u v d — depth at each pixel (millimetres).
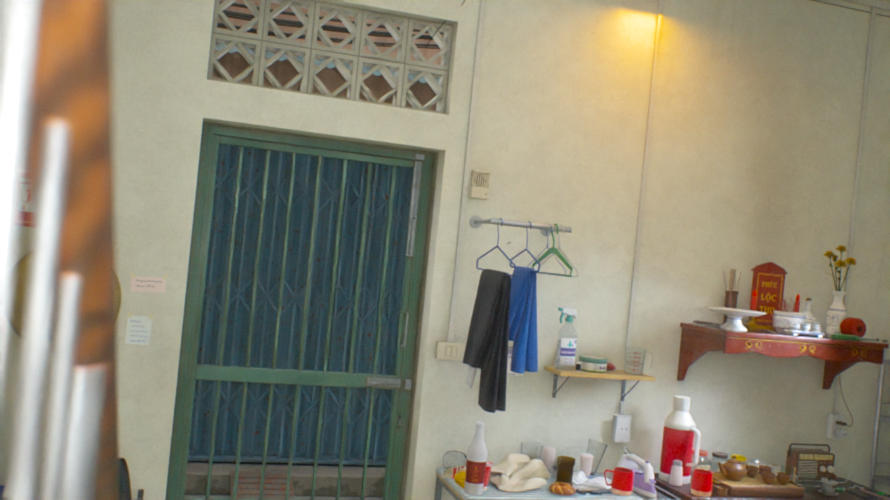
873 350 4005
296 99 3578
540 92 3887
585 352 3981
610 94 3986
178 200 3455
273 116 3553
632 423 4059
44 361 472
